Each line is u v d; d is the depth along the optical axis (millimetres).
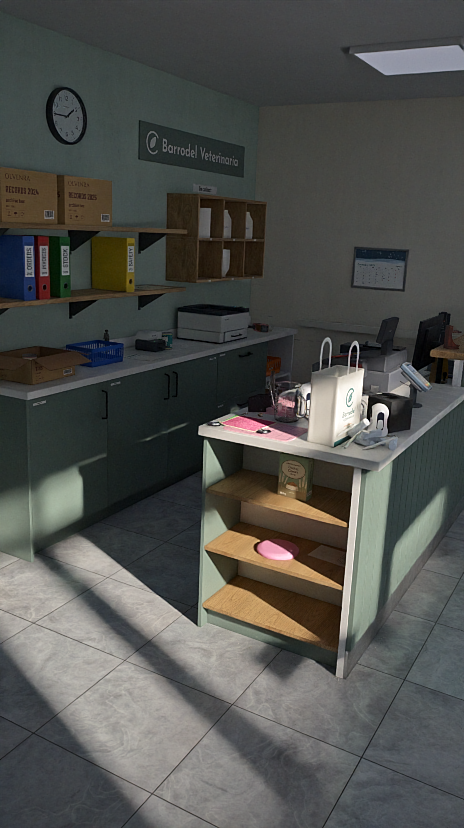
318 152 5642
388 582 3091
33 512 3560
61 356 3654
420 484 3338
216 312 4985
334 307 5828
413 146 5271
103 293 4094
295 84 4884
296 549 2955
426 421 3078
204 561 3015
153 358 4373
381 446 2683
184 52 4127
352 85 4838
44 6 3362
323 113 5561
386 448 2660
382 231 5509
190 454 4816
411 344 5568
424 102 5173
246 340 5277
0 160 3614
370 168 5461
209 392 4909
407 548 3310
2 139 3605
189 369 4634
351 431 2694
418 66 4073
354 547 2636
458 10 3163
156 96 4631
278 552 2911
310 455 2628
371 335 5717
